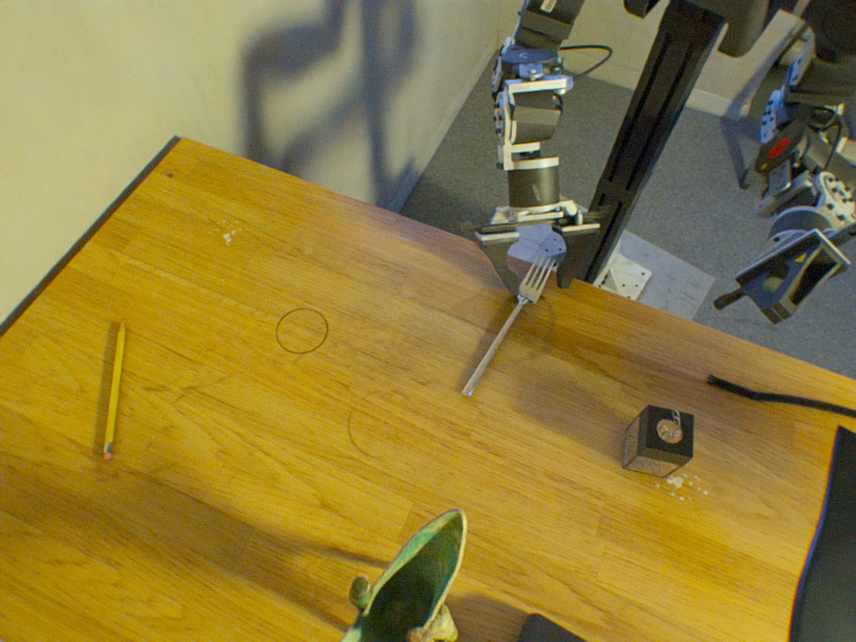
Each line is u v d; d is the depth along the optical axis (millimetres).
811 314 1783
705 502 605
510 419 642
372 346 679
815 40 663
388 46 1411
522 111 618
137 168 800
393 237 756
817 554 582
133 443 616
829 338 1745
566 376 668
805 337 1744
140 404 637
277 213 769
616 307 715
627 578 567
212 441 620
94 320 685
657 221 1939
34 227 683
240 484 599
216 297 705
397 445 624
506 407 648
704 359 684
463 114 2154
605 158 2069
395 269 732
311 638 535
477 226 677
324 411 640
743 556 580
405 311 703
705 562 577
